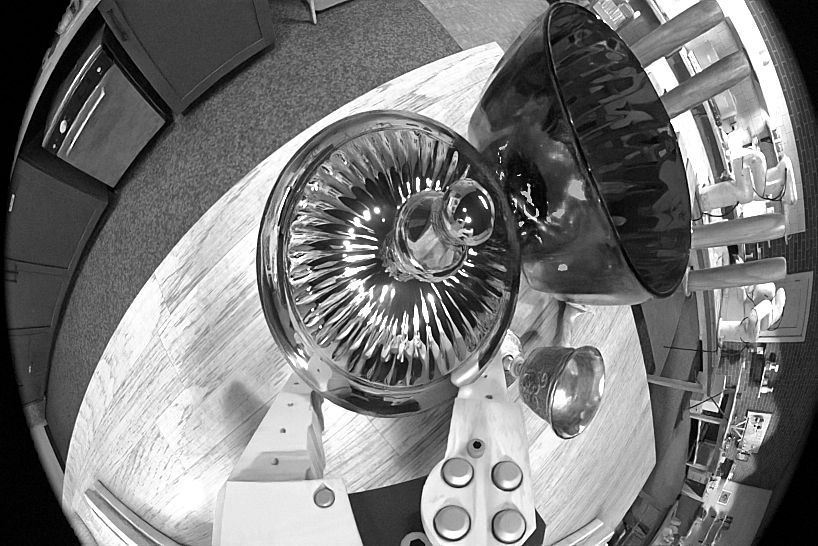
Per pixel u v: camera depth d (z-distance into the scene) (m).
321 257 0.055
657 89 0.332
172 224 0.824
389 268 0.057
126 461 0.082
